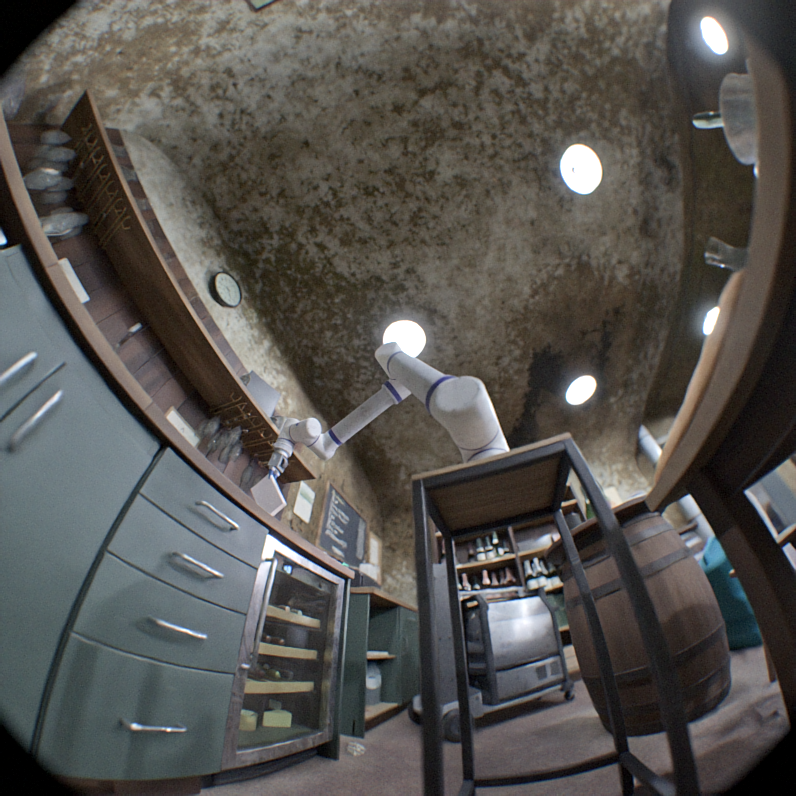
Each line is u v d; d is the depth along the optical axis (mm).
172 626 328
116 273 764
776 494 1338
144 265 777
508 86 963
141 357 900
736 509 255
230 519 650
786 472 1278
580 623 720
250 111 950
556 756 348
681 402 2931
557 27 519
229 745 267
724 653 266
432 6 510
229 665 419
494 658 1086
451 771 399
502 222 1772
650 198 1410
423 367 1000
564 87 888
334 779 342
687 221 1487
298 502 1857
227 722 313
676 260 1758
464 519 812
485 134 1271
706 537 1491
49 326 262
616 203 1521
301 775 335
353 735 733
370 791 294
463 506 754
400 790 303
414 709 986
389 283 2138
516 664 1062
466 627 1429
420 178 1535
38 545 169
